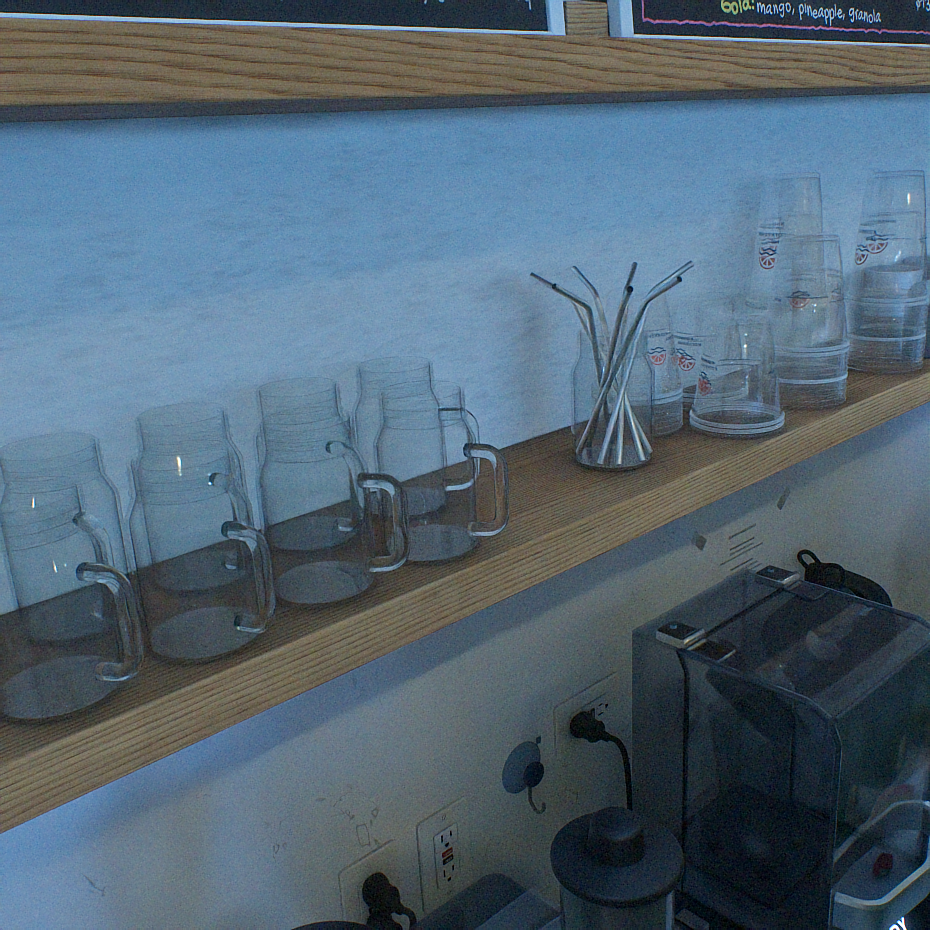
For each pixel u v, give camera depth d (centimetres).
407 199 89.9
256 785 89.8
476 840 112.2
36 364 70.8
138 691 60.8
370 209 87.4
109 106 52.8
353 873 99.4
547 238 102.8
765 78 88.9
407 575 74.9
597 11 94.3
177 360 77.9
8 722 58.3
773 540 143.9
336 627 67.9
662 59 79.1
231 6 69.9
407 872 105.5
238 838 89.6
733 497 134.7
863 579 150.0
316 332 86.1
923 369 126.0
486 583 77.2
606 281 110.4
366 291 88.8
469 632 104.7
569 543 83.1
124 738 58.7
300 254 83.5
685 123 114.3
